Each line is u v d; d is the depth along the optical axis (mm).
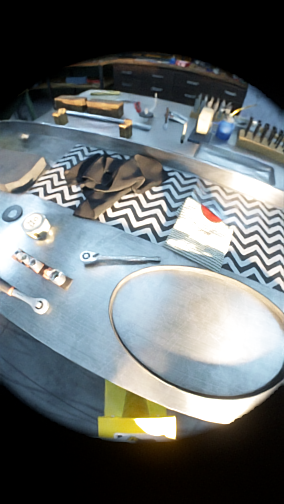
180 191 570
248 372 322
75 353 333
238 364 331
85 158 641
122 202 535
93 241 464
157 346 347
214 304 394
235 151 737
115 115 828
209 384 313
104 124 806
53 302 381
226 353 342
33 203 524
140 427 395
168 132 785
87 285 405
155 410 895
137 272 407
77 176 571
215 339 356
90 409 889
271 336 359
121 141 622
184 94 1906
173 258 448
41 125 689
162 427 396
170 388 309
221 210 537
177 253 456
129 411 574
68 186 557
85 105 865
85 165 595
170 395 303
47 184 566
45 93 3070
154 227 494
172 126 819
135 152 639
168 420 407
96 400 918
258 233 499
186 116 892
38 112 2747
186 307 389
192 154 700
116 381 312
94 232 478
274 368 323
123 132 693
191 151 711
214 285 417
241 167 671
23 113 2776
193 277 425
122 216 509
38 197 537
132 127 796
